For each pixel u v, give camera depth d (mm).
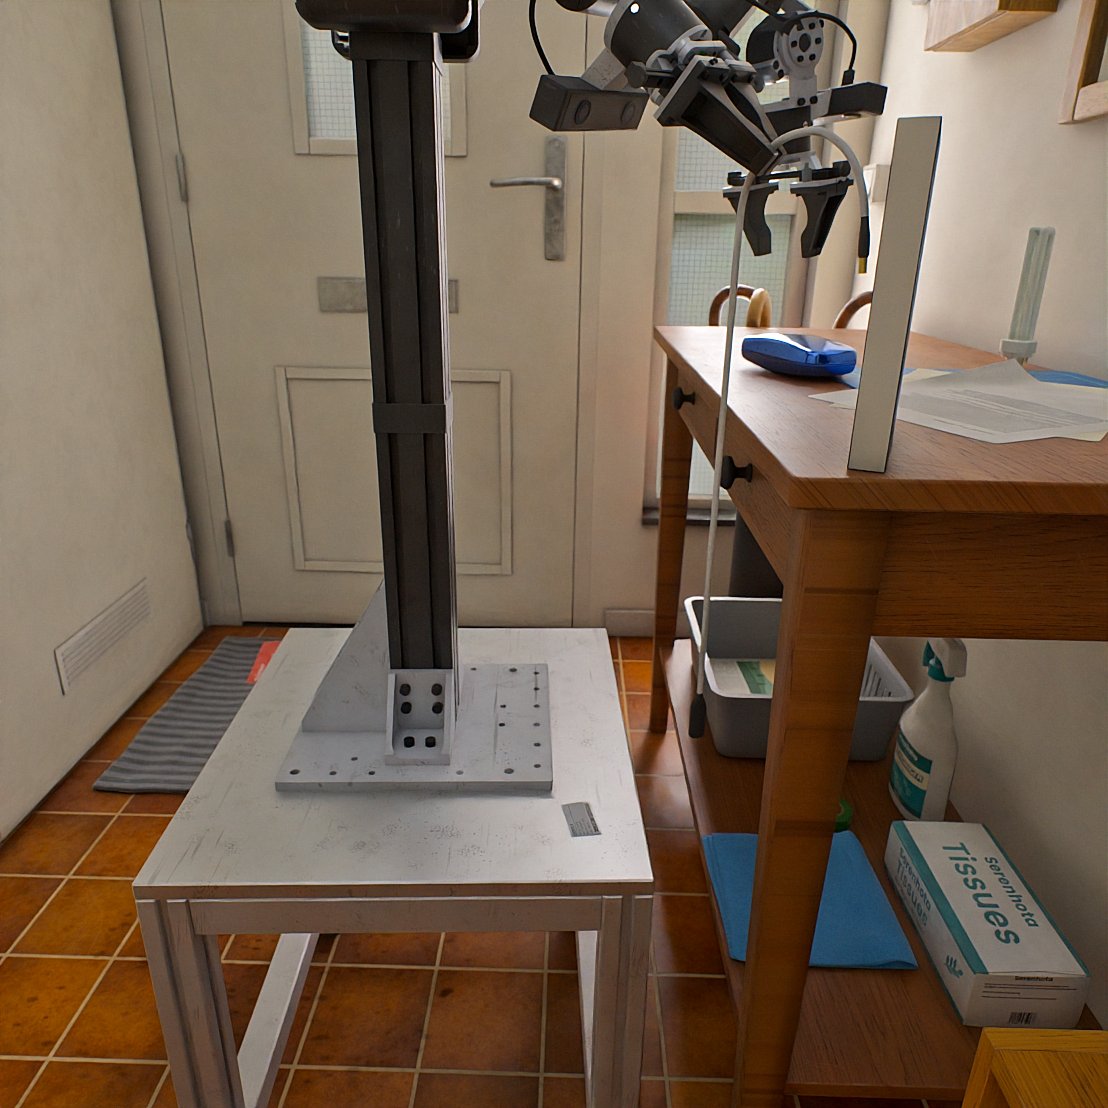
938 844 984
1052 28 1056
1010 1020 830
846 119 861
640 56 575
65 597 1496
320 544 2035
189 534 1979
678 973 1132
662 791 1506
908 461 573
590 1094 773
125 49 1667
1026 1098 487
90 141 1543
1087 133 979
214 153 1730
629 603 2072
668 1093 972
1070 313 1005
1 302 1312
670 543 1533
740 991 871
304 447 1950
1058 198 1035
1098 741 936
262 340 1864
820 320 1821
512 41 1646
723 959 922
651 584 2052
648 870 654
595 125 632
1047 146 1062
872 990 875
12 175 1331
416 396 699
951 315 1321
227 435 1944
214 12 1640
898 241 497
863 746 1247
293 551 2044
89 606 1572
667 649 1598
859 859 1033
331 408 1915
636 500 1976
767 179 887
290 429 1928
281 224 1777
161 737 1633
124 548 1692
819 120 879
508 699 875
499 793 742
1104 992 916
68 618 1506
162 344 1872
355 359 1874
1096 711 940
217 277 1818
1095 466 568
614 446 1931
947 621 606
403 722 802
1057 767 1012
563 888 645
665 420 1460
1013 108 1147
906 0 1530
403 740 786
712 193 1799
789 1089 781
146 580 1775
